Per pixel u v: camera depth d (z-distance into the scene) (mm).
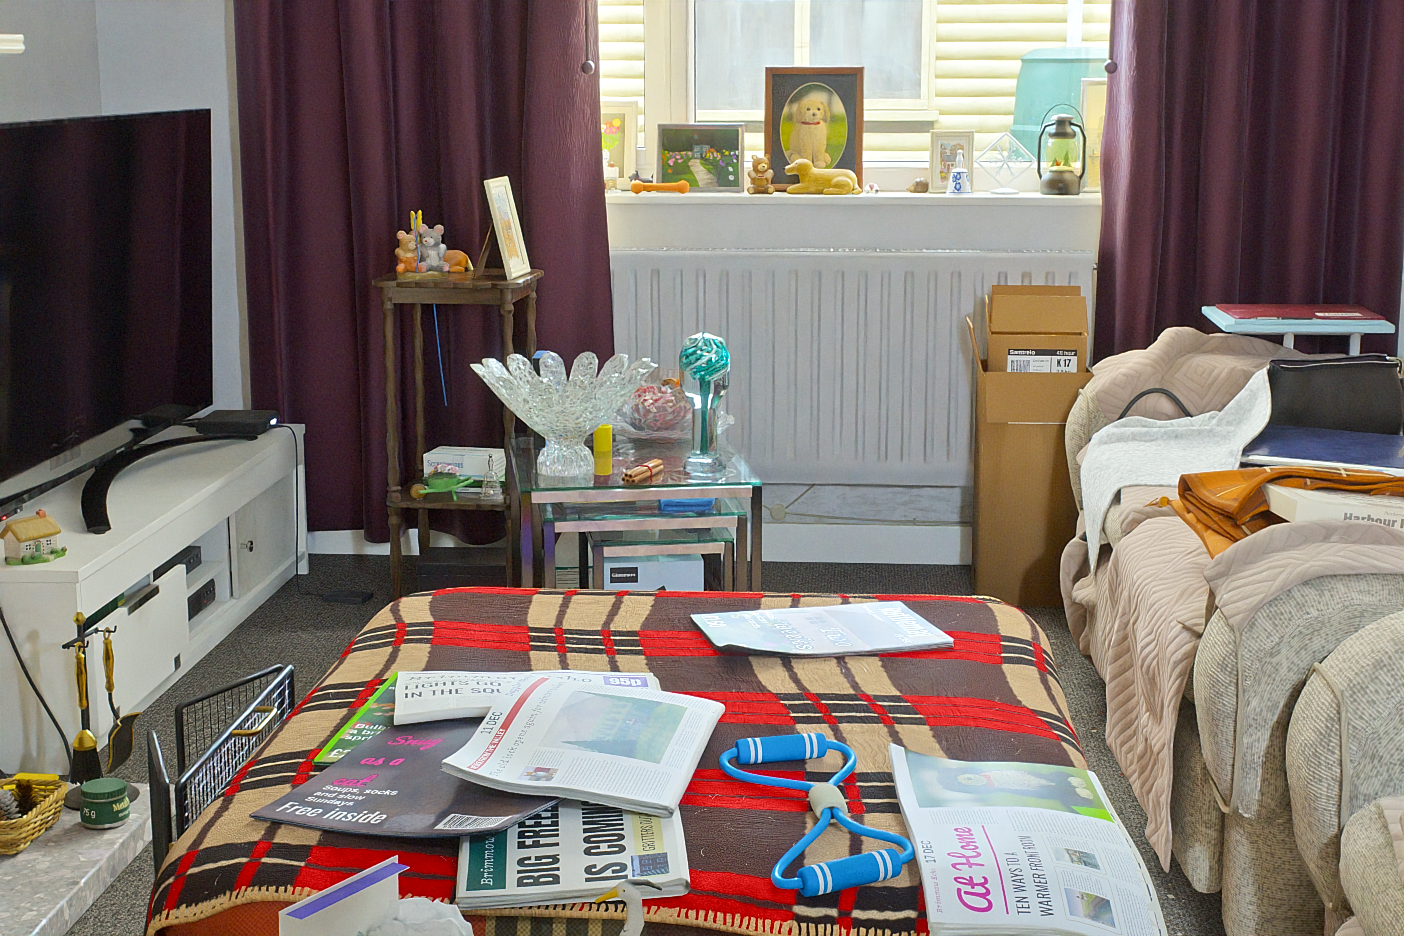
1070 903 1778
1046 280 4673
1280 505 2736
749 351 4757
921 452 4765
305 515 4801
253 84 4646
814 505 4922
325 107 4777
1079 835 1894
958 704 2308
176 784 2233
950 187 4746
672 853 1846
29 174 3584
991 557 4523
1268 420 3752
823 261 4694
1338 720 2213
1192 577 2961
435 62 4692
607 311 4745
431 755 2060
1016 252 4665
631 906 1491
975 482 4661
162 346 4326
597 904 1807
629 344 4772
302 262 4830
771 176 4782
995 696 2345
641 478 3865
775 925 1793
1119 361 4200
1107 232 4658
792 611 2673
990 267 4668
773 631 2579
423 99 4744
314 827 1931
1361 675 2221
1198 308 4590
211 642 4207
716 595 2771
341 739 2172
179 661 3875
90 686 3460
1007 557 4521
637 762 2003
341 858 1881
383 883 1562
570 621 2650
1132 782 3093
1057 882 1798
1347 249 4636
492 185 4349
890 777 2075
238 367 4958
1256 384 3854
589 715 2108
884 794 2027
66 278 3778
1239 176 4517
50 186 3679
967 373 4720
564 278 4658
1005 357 4475
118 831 3087
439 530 4949
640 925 1495
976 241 4767
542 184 4598
